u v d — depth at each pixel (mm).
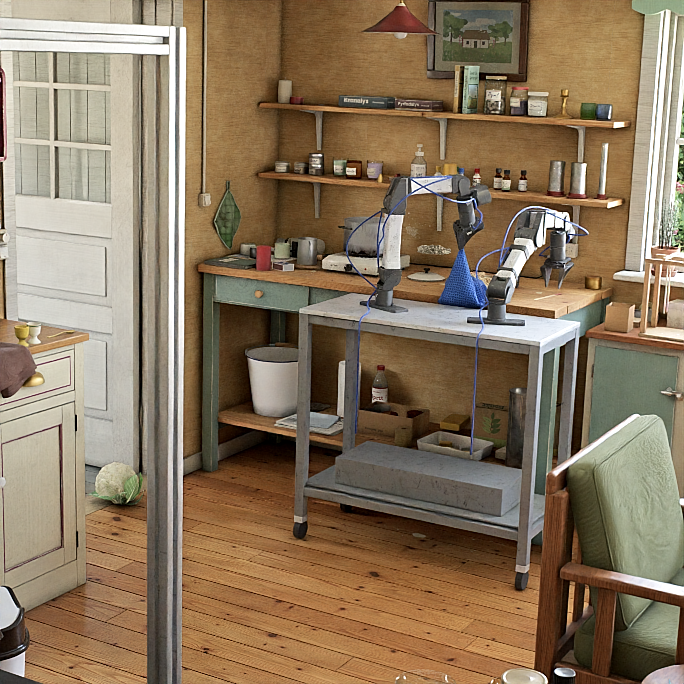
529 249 4670
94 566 4591
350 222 5343
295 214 5930
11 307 4564
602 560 3202
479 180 5360
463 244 4856
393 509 4689
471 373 5622
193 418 5623
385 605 4345
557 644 3284
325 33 5697
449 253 5578
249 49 5614
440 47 5424
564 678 2193
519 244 4665
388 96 5596
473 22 5326
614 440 3400
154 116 1893
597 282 5144
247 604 4318
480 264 5514
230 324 5770
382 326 4582
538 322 4619
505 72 5306
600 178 5097
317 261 5559
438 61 5442
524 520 4447
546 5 5182
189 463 5618
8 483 4064
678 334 4792
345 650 4009
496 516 4576
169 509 2011
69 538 4341
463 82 5293
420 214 5615
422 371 5740
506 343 4369
